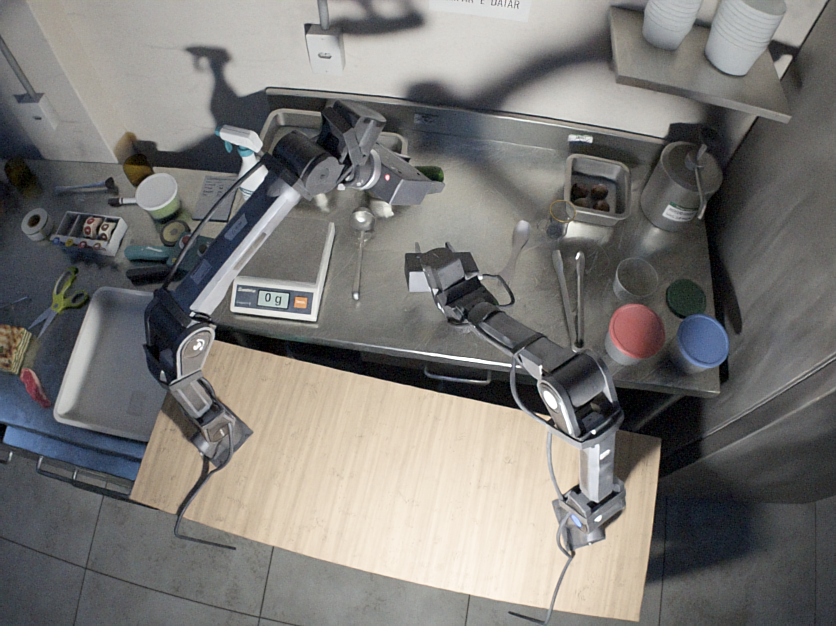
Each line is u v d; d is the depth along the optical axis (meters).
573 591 0.969
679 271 1.291
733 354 1.208
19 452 1.447
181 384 0.777
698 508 1.875
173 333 0.710
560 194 1.377
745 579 1.757
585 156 1.349
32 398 1.275
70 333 1.366
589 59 1.191
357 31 1.219
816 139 0.927
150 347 0.776
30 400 1.283
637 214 1.358
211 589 1.736
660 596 1.744
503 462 1.073
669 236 1.333
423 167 0.954
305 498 1.036
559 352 0.786
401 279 1.266
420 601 1.744
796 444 1.101
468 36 1.192
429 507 1.034
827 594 1.714
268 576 1.764
